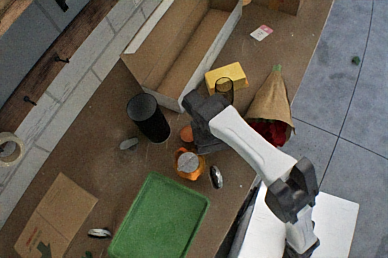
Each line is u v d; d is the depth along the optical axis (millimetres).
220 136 497
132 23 1056
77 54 881
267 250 706
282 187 376
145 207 781
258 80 858
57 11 731
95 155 913
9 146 799
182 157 760
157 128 756
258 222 744
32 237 830
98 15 854
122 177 848
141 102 763
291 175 424
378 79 1596
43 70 767
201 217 686
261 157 415
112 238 773
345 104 1601
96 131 956
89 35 888
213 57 910
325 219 693
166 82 956
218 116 484
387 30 1717
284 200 385
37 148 913
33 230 839
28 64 731
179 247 707
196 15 975
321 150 1533
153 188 799
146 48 801
